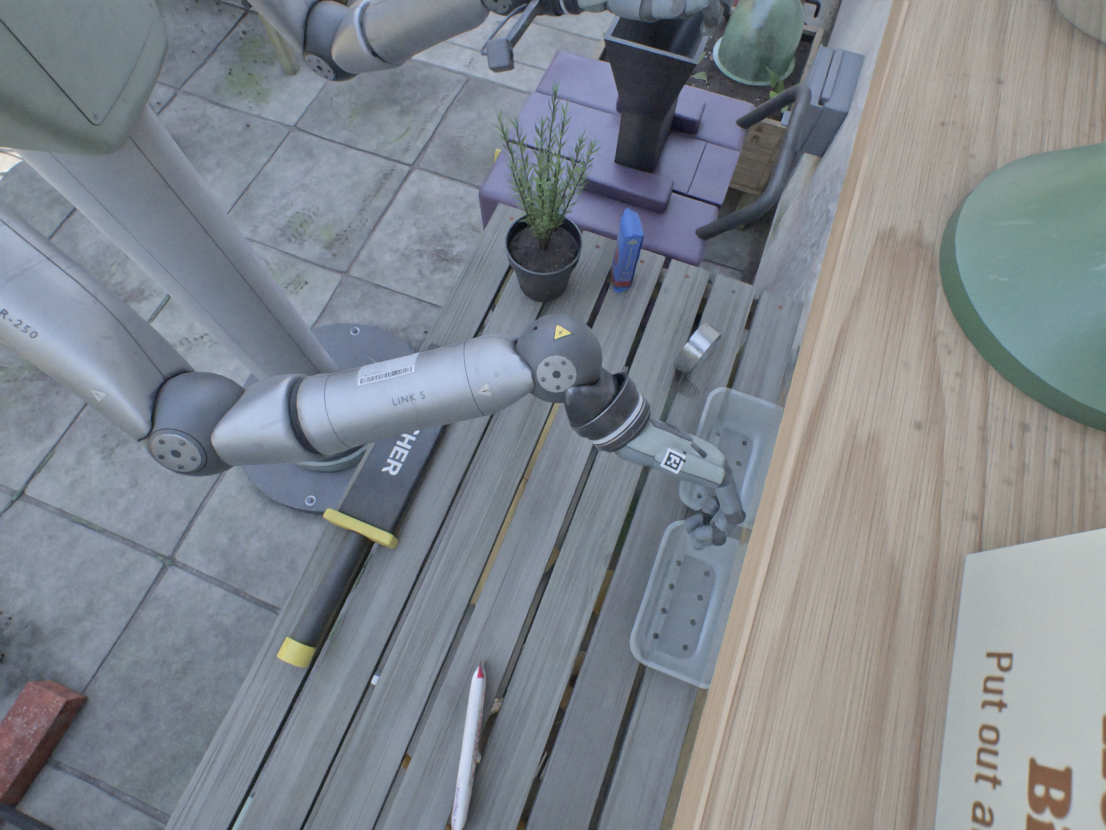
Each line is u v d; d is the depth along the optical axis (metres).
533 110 1.051
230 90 2.078
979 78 0.221
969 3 0.236
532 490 0.671
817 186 1.203
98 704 1.353
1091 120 0.213
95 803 1.281
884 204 0.198
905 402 0.171
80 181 0.689
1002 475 0.163
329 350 1.538
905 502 0.160
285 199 1.900
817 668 0.145
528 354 0.463
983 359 0.177
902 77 0.221
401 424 0.493
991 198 0.183
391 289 1.777
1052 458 0.165
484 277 0.776
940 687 0.143
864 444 0.166
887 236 0.194
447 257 1.819
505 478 0.676
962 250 0.181
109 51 0.587
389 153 1.973
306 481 1.503
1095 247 0.155
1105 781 0.101
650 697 0.592
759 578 0.153
